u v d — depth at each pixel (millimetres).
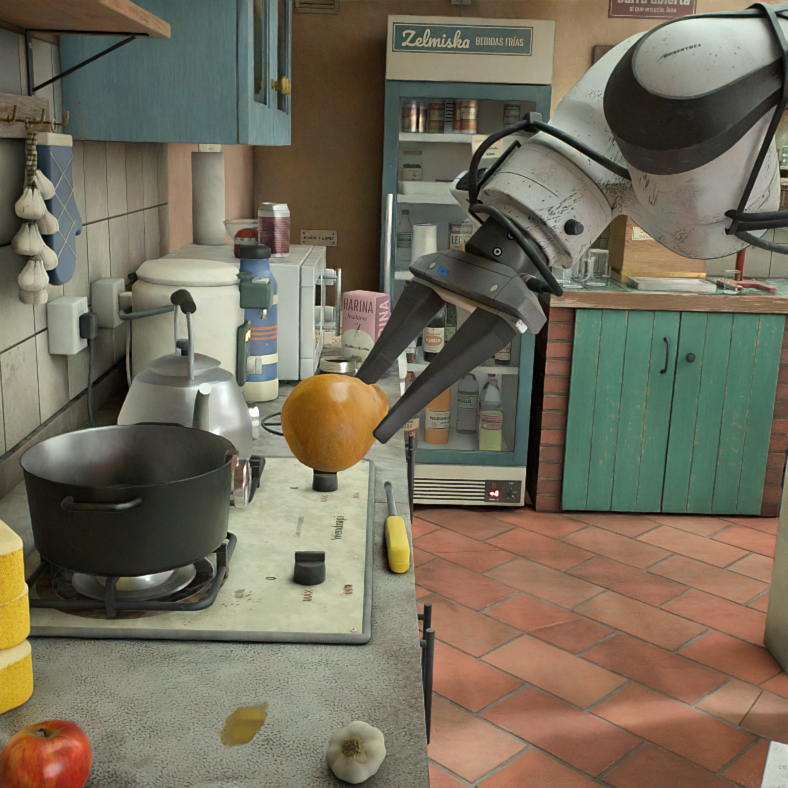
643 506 3973
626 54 625
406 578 1198
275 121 2088
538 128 718
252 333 1954
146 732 871
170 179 2573
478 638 2946
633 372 3840
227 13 1628
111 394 1988
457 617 3074
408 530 1349
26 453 1120
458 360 684
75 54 1642
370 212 4289
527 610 3137
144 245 2274
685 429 3897
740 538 3788
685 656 2883
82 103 1661
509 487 3943
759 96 584
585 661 2834
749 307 3768
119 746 850
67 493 1027
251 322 1949
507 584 3324
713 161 613
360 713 910
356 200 4276
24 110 1438
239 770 822
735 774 2340
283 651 1017
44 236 1461
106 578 1121
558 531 3800
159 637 1029
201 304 1710
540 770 2328
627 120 613
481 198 759
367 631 1042
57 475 1185
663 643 2953
